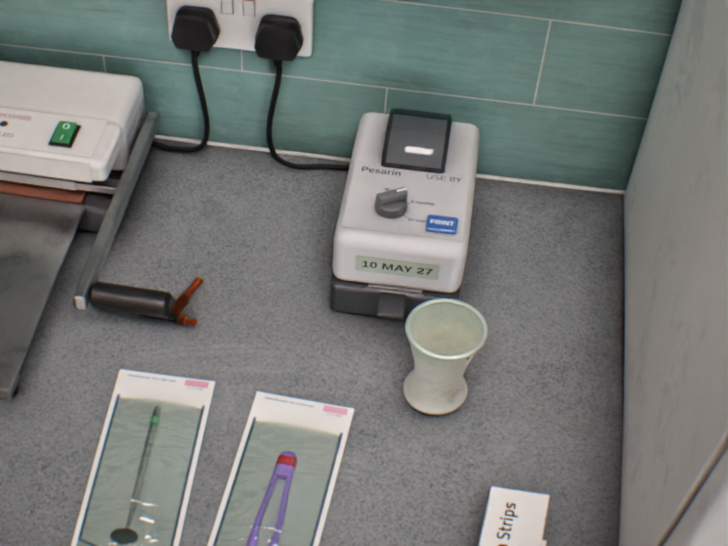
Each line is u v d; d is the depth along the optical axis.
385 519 0.992
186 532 0.972
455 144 1.178
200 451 1.037
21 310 1.086
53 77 1.226
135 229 1.239
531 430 1.069
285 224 1.254
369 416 1.076
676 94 1.057
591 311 1.180
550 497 1.013
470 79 1.222
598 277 1.214
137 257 1.210
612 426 1.073
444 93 1.241
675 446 0.831
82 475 1.009
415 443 1.055
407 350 1.136
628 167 1.281
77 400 1.071
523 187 1.310
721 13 0.907
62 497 0.990
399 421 1.073
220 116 1.310
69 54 1.274
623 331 1.161
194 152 1.330
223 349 1.127
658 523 0.829
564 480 1.027
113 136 1.164
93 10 1.224
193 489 1.006
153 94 1.300
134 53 1.260
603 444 1.058
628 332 1.117
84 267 1.091
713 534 0.714
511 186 1.311
